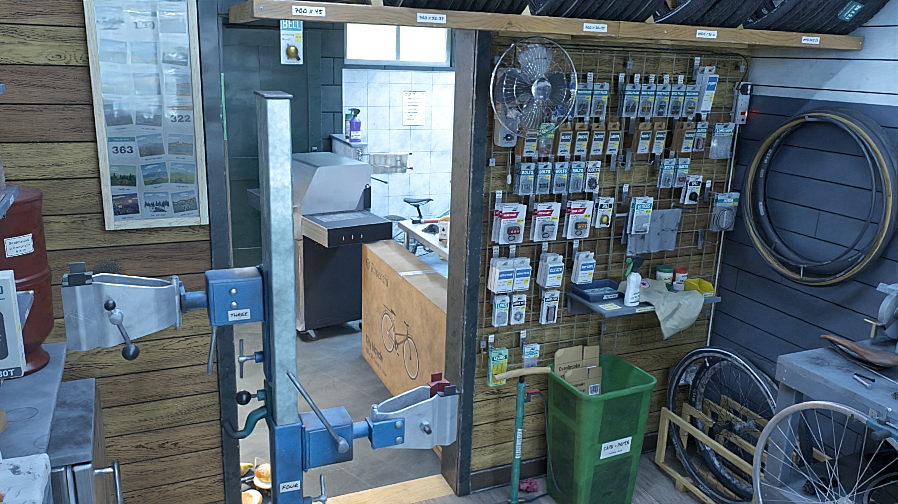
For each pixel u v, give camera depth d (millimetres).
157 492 2544
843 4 2450
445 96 6387
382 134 6243
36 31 2042
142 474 2505
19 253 1901
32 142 2118
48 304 2022
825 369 2270
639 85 2776
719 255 3326
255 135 5708
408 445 1381
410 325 3606
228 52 5479
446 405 1395
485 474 3110
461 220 2811
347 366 4318
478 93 2625
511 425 3113
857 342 2505
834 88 2763
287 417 1269
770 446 2458
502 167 2764
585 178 2814
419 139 6394
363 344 4442
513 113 2477
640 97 2796
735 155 3231
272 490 1377
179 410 2498
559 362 3014
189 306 1210
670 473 3223
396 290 3768
